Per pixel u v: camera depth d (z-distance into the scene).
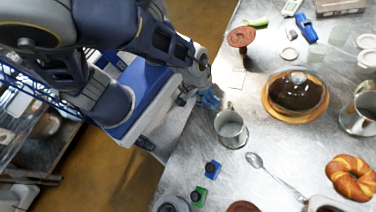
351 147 0.573
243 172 0.636
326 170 0.552
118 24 0.260
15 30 0.202
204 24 2.195
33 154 1.886
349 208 0.443
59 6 0.211
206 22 2.199
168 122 1.576
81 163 1.898
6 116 1.714
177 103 0.498
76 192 1.773
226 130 0.715
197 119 0.774
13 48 0.242
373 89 0.520
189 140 0.746
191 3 2.434
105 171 1.772
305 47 0.760
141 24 0.289
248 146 0.667
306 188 0.564
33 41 0.222
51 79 0.392
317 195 0.472
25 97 1.557
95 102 0.572
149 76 0.702
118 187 1.662
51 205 1.798
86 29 0.242
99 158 1.856
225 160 0.671
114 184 1.686
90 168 1.839
